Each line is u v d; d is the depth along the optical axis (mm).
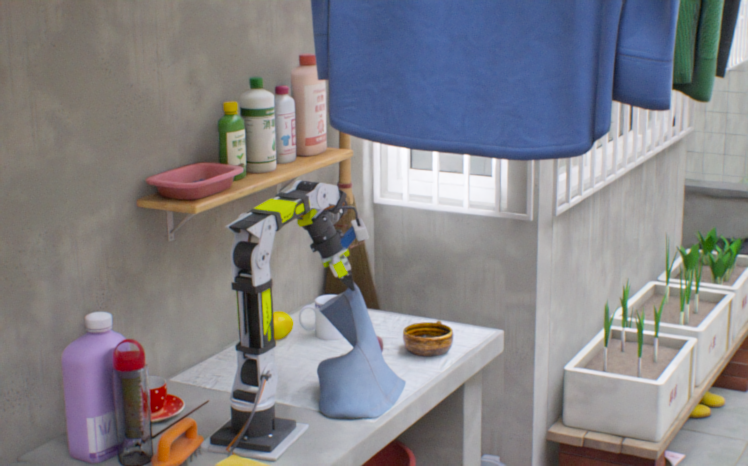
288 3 3315
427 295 3860
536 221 3627
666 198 4875
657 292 4623
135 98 2800
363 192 3809
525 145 1490
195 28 2967
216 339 3196
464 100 1524
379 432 2730
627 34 1411
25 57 2481
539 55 1462
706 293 4532
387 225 3870
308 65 3257
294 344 3233
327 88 3547
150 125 2859
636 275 4617
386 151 3848
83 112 2653
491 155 1517
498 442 3861
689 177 7410
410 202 3769
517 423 3814
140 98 2816
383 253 3901
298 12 3364
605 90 1428
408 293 3891
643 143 4390
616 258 4364
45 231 2591
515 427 3820
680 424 3912
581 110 1447
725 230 5928
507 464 3864
